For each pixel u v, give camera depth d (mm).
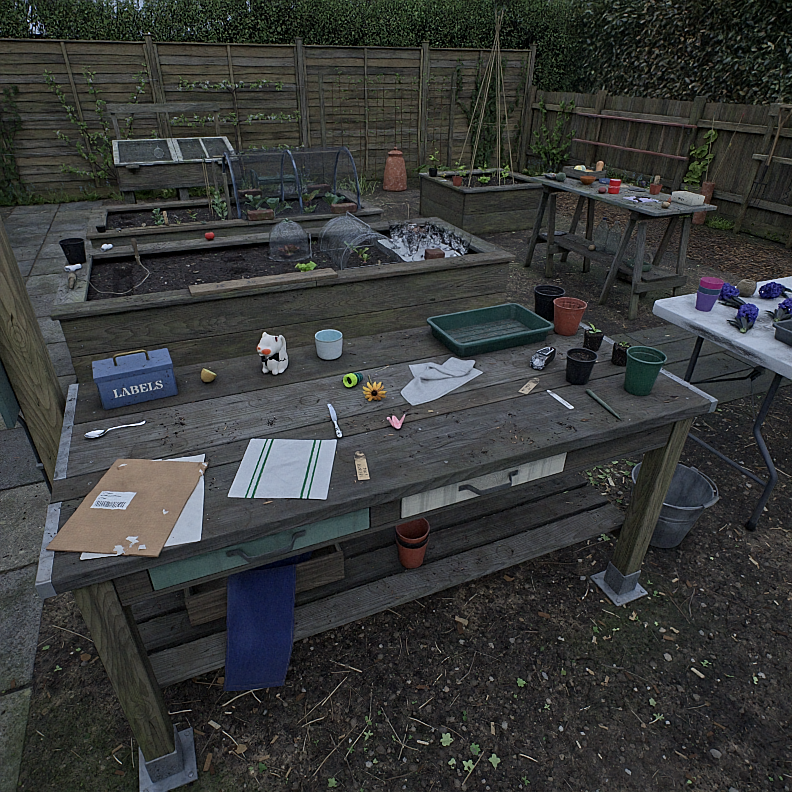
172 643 1472
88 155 7114
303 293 2862
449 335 1873
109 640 1127
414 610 1868
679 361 3473
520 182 6425
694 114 6349
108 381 1421
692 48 7676
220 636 1486
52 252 5310
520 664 1704
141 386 1466
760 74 7021
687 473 2159
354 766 1453
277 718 1555
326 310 2960
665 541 2091
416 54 8060
